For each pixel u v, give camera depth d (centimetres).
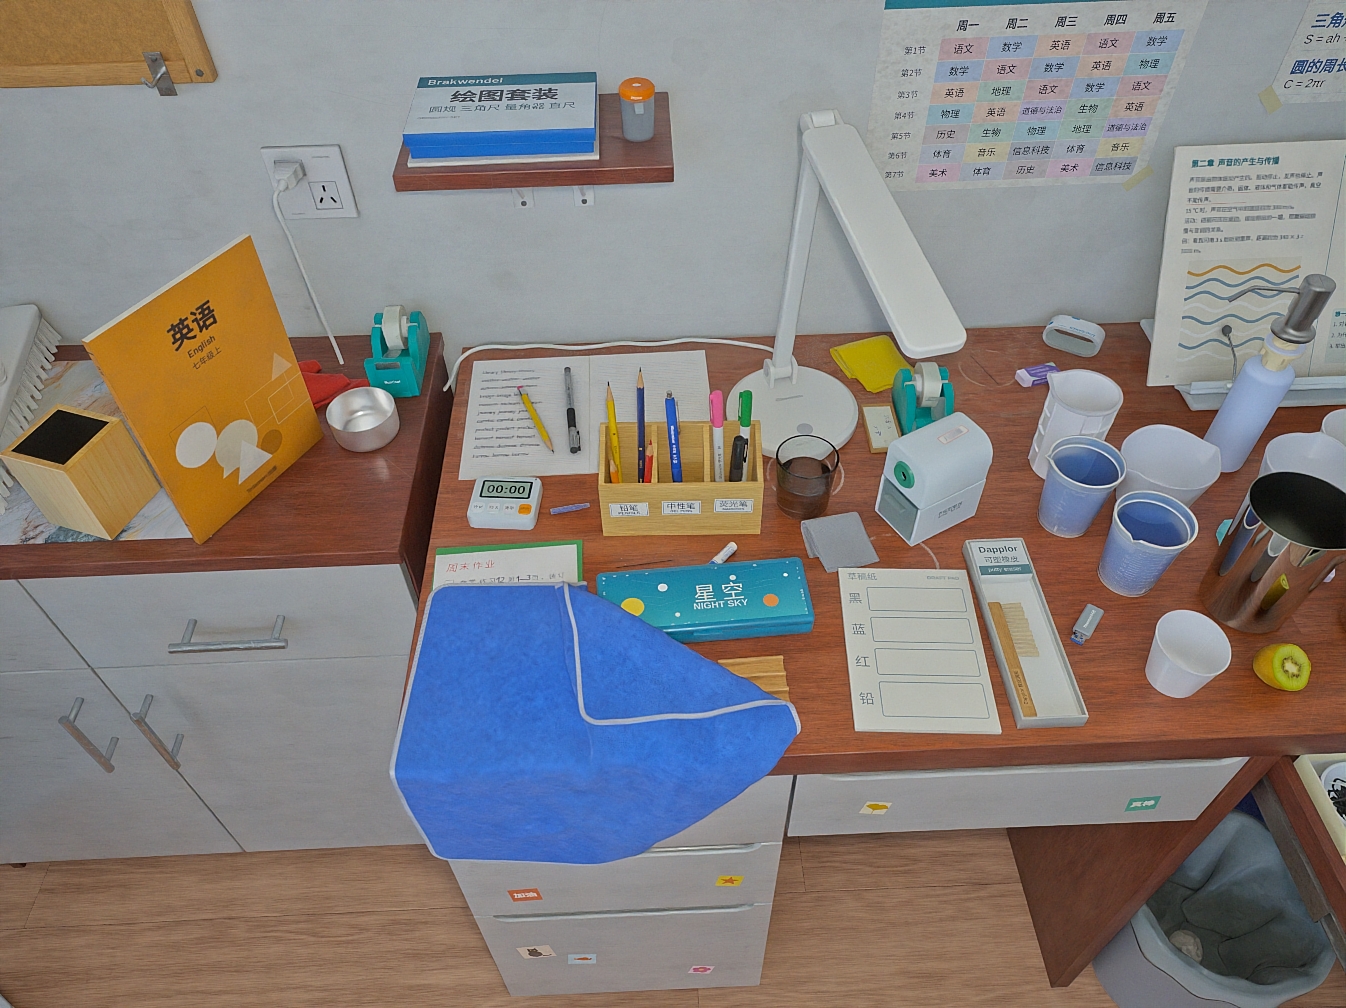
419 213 113.3
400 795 88.4
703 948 124.7
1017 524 104.0
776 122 106.8
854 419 113.0
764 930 120.7
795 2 97.6
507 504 104.5
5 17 95.0
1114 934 125.8
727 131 107.3
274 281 119.5
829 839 158.2
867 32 100.0
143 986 145.1
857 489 107.8
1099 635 94.2
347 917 151.2
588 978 132.0
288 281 119.5
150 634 108.7
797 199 96.1
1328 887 86.9
